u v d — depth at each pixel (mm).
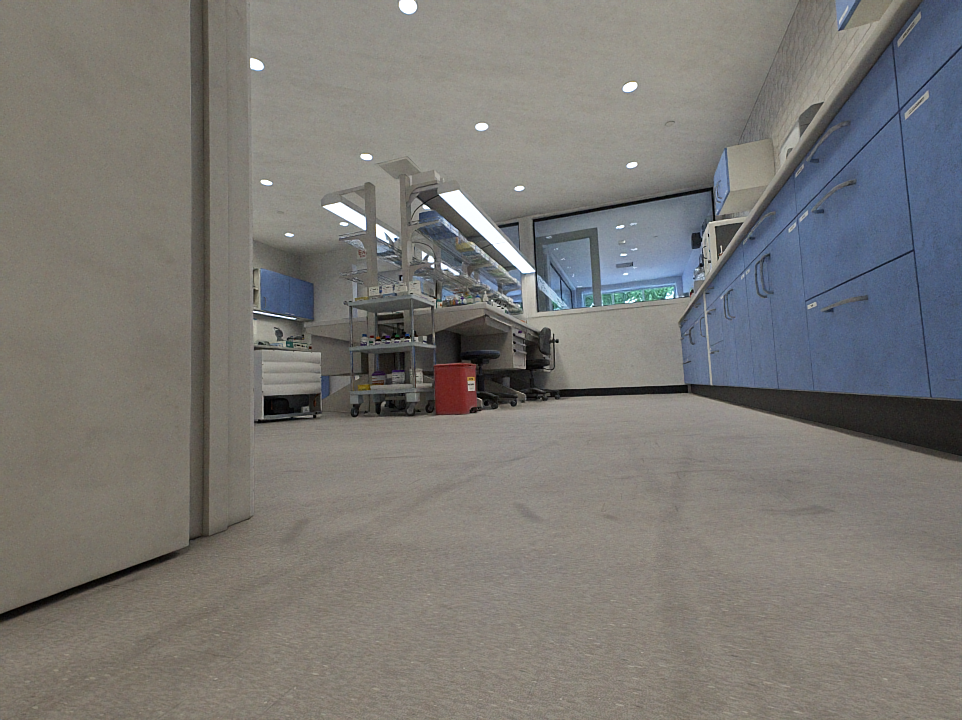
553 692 257
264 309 6441
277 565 465
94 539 433
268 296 6527
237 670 291
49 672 301
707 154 4731
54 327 415
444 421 2392
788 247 1569
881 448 1020
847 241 1148
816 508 586
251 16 2793
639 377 5582
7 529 378
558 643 304
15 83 403
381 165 4652
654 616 334
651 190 5556
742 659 280
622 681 264
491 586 394
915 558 422
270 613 364
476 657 292
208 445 583
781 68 3224
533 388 5100
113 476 451
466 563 447
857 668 269
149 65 513
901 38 889
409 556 473
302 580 425
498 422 2173
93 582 447
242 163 677
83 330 436
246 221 676
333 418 3141
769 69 3476
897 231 936
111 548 446
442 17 2850
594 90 3615
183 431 519
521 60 3249
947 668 268
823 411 1543
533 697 253
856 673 265
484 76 3397
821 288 1320
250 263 685
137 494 470
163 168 518
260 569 457
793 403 1835
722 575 398
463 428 1931
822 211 1274
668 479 785
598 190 5485
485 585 396
